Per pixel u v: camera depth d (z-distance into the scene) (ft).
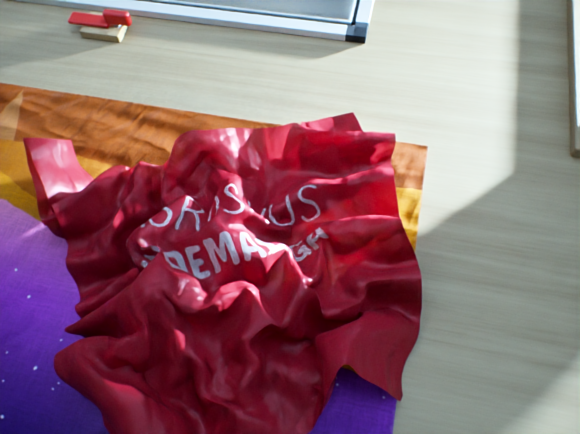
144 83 1.697
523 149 1.514
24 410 1.240
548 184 1.457
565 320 1.282
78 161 1.562
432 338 1.278
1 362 1.296
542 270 1.344
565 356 1.243
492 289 1.327
